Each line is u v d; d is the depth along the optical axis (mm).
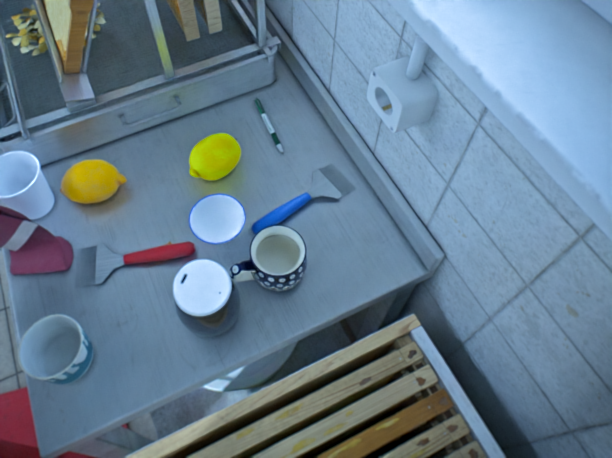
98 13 1179
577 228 527
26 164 915
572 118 460
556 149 442
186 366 783
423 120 706
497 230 660
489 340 791
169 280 861
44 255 885
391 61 747
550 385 682
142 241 902
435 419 797
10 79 975
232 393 1328
